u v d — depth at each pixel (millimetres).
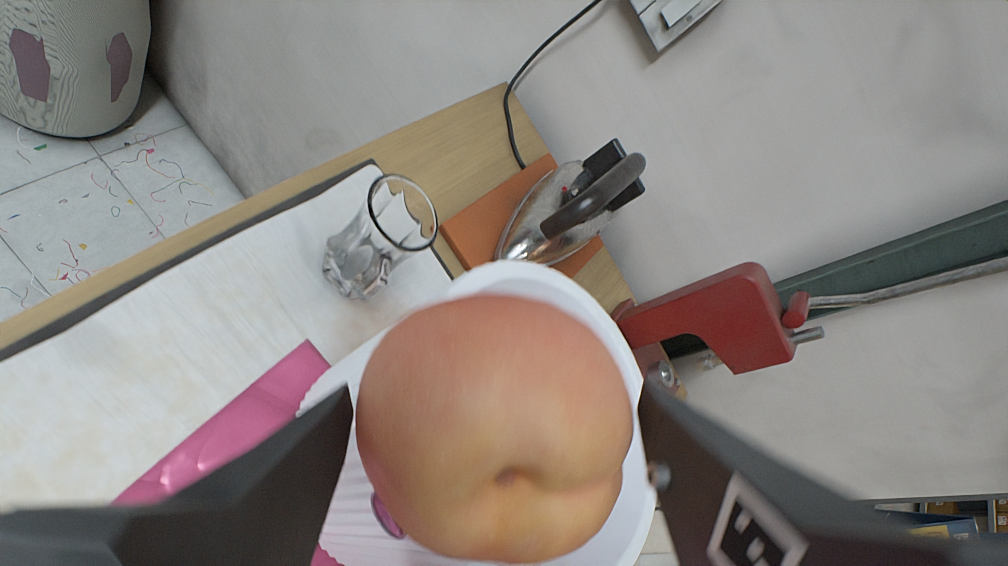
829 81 471
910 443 630
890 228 511
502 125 637
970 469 597
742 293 532
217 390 375
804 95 491
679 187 630
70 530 61
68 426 319
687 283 703
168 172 1189
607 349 112
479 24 658
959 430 580
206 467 361
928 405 589
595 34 581
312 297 430
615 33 567
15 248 995
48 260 1024
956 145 435
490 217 576
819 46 459
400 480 109
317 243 441
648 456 109
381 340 125
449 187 565
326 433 114
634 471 308
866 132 476
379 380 113
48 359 319
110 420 333
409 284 490
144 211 1145
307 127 987
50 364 319
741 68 512
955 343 532
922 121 442
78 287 348
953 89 413
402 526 126
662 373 698
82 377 328
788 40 472
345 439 127
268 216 424
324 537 345
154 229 1151
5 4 747
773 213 579
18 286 988
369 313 459
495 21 643
